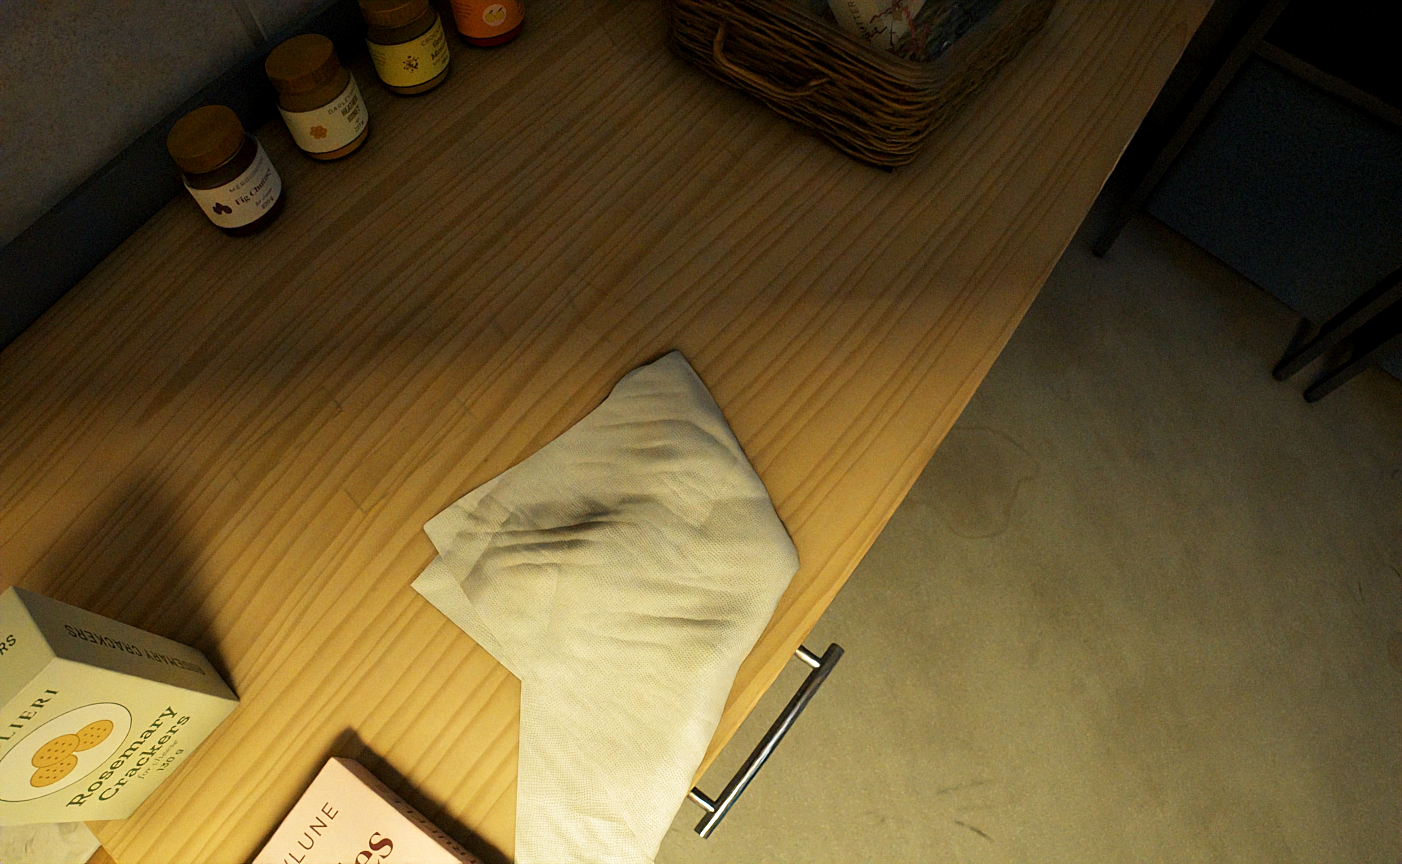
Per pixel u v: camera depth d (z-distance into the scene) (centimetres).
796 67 58.4
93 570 48.5
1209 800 123.7
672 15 63.4
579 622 46.0
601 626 45.9
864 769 127.7
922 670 134.3
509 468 51.7
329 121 58.6
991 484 148.3
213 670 45.5
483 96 65.9
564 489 50.6
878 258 58.7
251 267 58.5
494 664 46.7
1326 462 150.6
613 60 67.7
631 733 44.0
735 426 53.0
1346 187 121.2
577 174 61.9
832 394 54.0
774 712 131.6
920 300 57.2
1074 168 63.3
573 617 46.0
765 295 57.2
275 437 52.6
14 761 31.1
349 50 68.1
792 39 56.2
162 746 40.7
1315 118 116.6
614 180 61.6
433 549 49.5
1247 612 137.5
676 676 44.0
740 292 57.3
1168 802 123.9
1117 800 124.4
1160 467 149.9
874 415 53.4
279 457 52.0
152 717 38.2
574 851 42.3
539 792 43.6
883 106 55.7
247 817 42.6
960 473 149.2
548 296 57.1
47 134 53.6
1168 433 153.0
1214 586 139.7
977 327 56.4
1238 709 130.1
